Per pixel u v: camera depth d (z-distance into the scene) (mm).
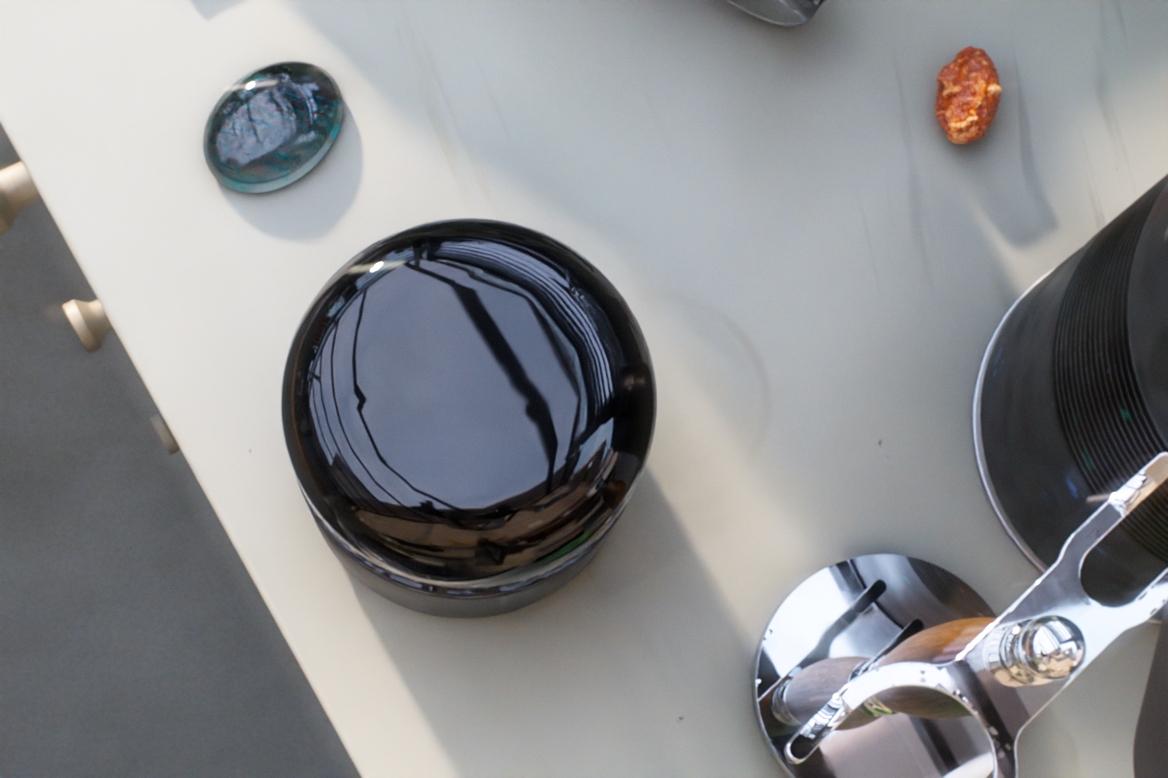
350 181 556
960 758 528
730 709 537
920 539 548
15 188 671
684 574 542
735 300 556
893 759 527
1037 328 502
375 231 554
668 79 567
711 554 544
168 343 546
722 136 564
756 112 566
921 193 565
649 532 544
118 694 1362
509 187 559
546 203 558
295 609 535
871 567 536
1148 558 479
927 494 550
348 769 1362
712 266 558
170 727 1360
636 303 555
